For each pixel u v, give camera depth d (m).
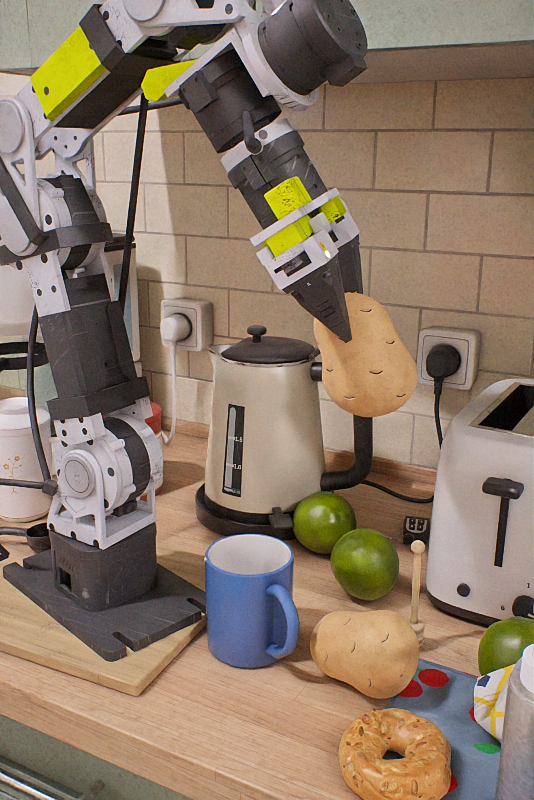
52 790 0.779
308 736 0.640
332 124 1.062
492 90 0.957
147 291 1.280
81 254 0.727
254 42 0.536
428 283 1.056
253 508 0.955
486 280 1.019
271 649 0.710
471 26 0.652
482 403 0.855
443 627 0.787
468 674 0.716
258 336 0.970
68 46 0.622
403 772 0.566
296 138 0.584
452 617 0.804
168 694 0.688
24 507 0.991
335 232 0.637
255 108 0.572
